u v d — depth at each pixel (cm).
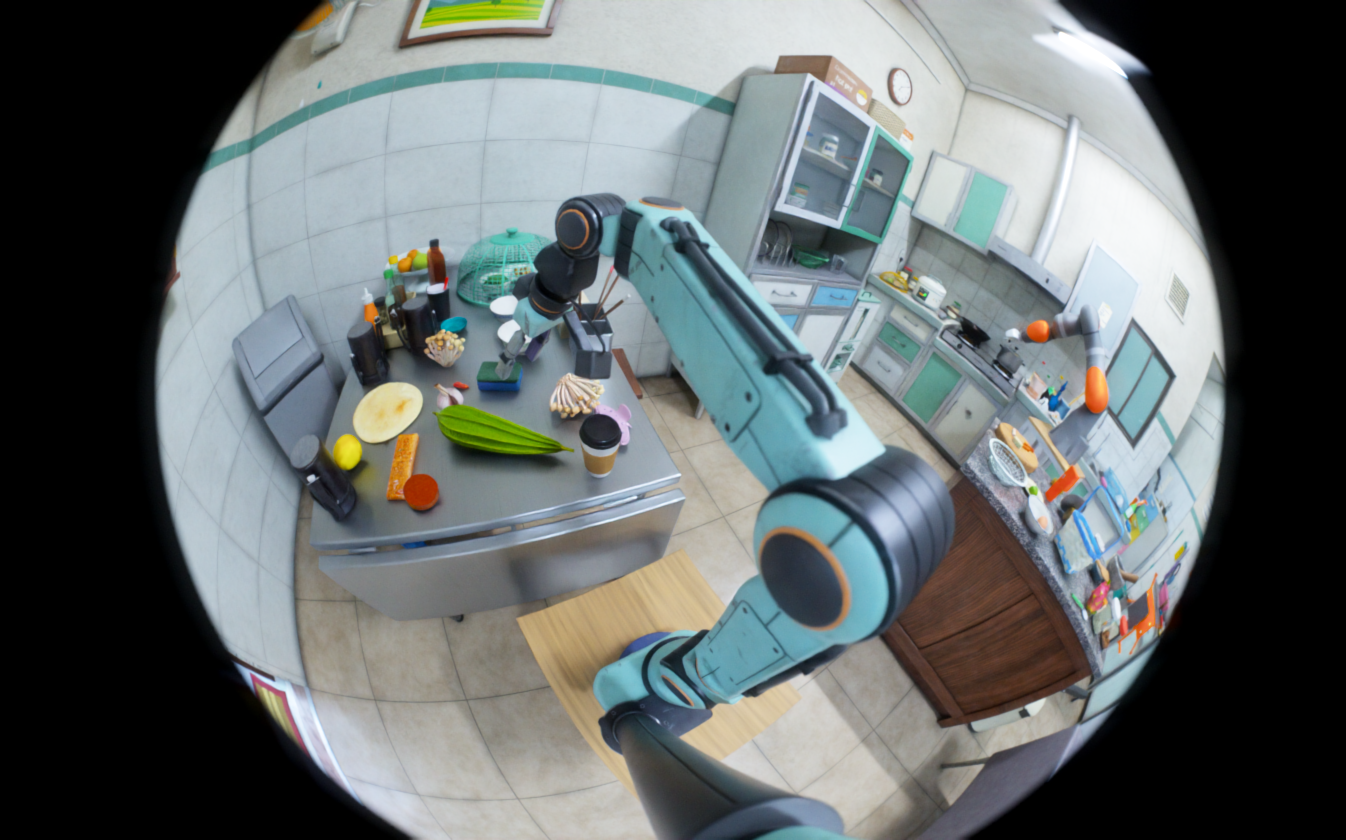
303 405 60.3
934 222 196.9
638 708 27.3
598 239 21.6
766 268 135.9
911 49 102.6
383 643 53.3
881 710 70.1
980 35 56.8
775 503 10.8
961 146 169.6
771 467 12.3
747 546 127.9
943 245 219.2
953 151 178.6
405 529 35.6
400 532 34.9
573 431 61.0
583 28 64.9
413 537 35.9
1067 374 138.2
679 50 85.1
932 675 69.9
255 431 45.5
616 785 43.9
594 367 26.5
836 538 8.3
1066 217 109.3
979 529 67.1
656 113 102.9
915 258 246.9
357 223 69.8
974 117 144.3
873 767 47.8
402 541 35.2
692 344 15.9
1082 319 81.2
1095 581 34.1
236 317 32.3
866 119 96.7
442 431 47.3
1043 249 128.8
